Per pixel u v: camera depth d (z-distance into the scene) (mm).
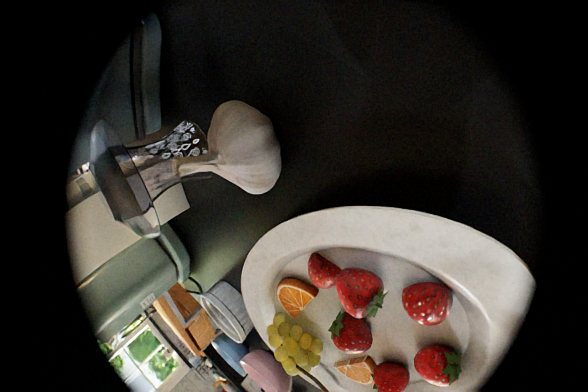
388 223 112
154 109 215
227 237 285
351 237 133
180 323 1106
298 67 123
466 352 139
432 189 113
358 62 104
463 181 102
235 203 233
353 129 123
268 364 372
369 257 152
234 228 262
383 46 94
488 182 95
